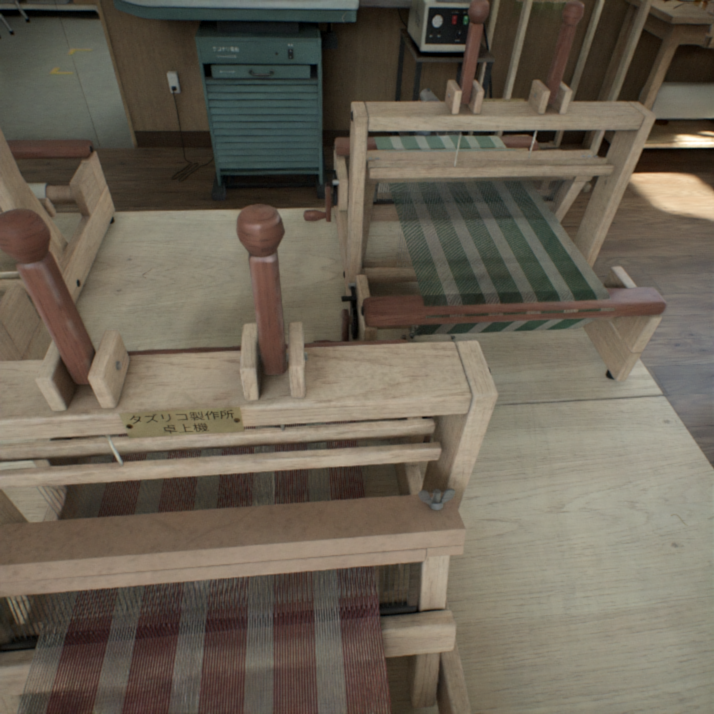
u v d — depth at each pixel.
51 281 0.283
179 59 2.728
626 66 2.436
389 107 0.717
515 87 2.996
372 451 0.414
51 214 0.885
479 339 0.906
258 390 0.340
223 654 0.395
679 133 2.890
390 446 0.417
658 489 0.709
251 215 0.270
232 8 2.063
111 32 2.615
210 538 0.380
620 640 0.573
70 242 0.938
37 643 0.396
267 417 0.349
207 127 2.982
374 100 2.969
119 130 3.170
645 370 0.867
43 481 0.395
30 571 0.362
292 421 0.355
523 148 1.028
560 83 0.720
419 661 0.465
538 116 0.715
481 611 0.590
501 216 0.950
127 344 0.868
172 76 2.754
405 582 0.610
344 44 2.755
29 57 4.052
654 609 0.598
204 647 0.398
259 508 0.408
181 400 0.344
